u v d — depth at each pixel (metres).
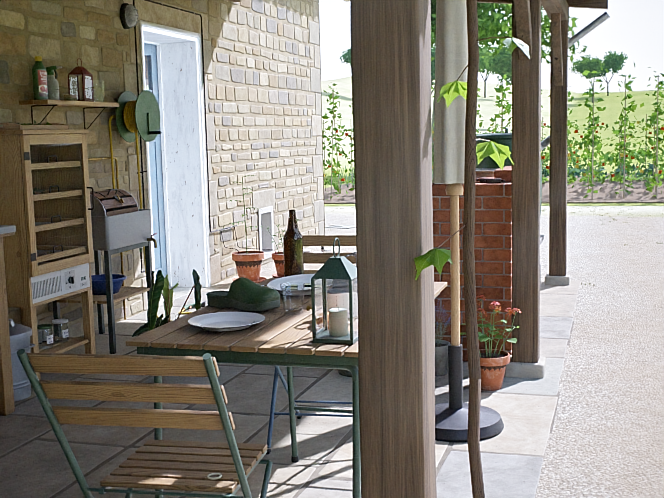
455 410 3.881
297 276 3.342
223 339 2.451
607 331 5.709
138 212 5.652
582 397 4.319
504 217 4.866
